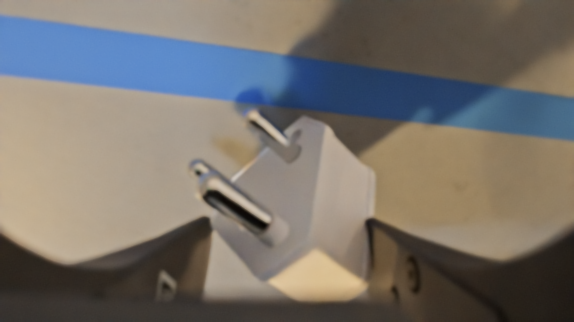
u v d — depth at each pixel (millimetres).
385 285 115
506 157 180
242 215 112
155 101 142
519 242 213
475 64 152
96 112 141
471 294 66
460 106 161
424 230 197
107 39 129
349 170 141
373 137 164
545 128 174
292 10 132
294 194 129
